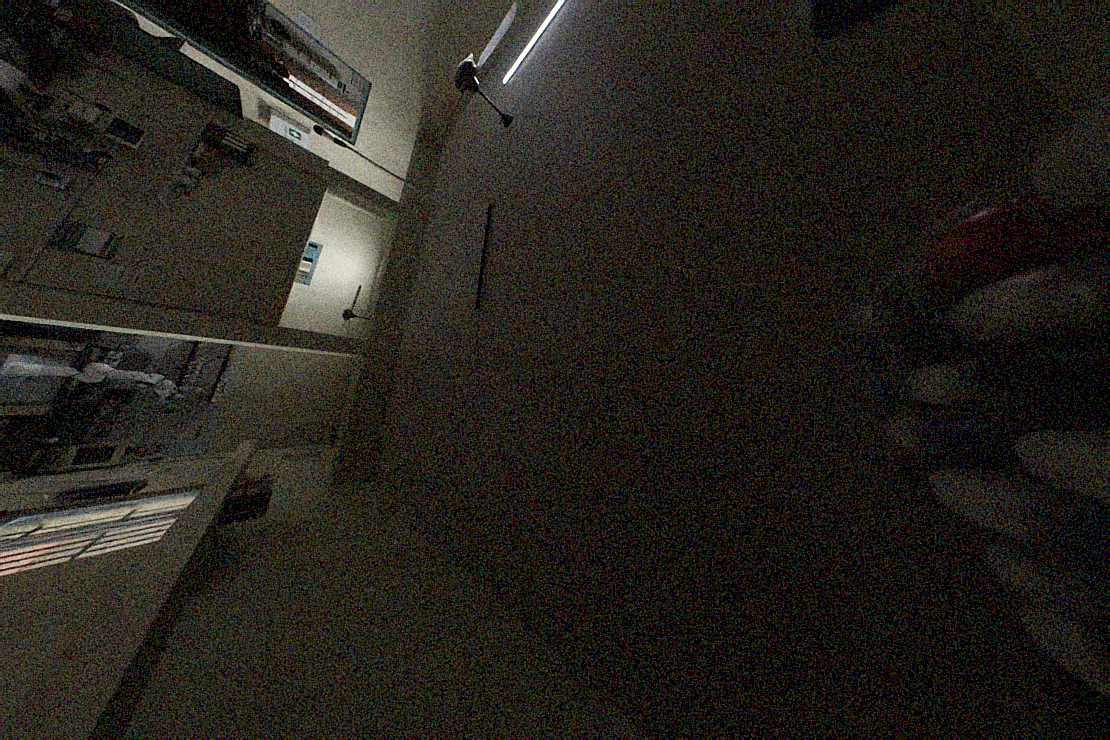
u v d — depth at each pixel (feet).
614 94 3.917
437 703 2.098
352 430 7.633
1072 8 1.221
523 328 4.163
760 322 2.007
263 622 2.814
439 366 6.180
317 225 14.430
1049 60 1.340
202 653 2.467
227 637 2.634
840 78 2.010
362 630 2.739
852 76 1.961
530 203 4.936
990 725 1.115
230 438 10.985
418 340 7.732
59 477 7.387
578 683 2.264
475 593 3.284
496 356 4.530
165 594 1.864
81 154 4.755
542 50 6.238
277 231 7.182
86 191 5.142
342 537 4.525
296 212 7.559
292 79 16.627
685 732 1.771
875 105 1.832
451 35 8.249
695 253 2.489
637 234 3.019
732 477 1.910
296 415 12.605
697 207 2.582
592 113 4.201
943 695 1.199
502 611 3.014
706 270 2.381
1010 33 1.482
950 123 1.576
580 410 3.007
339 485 7.132
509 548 3.283
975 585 1.206
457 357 5.608
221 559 3.868
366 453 7.801
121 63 5.607
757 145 2.322
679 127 2.953
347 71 17.684
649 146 3.199
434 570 3.706
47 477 7.369
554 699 2.140
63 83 5.139
